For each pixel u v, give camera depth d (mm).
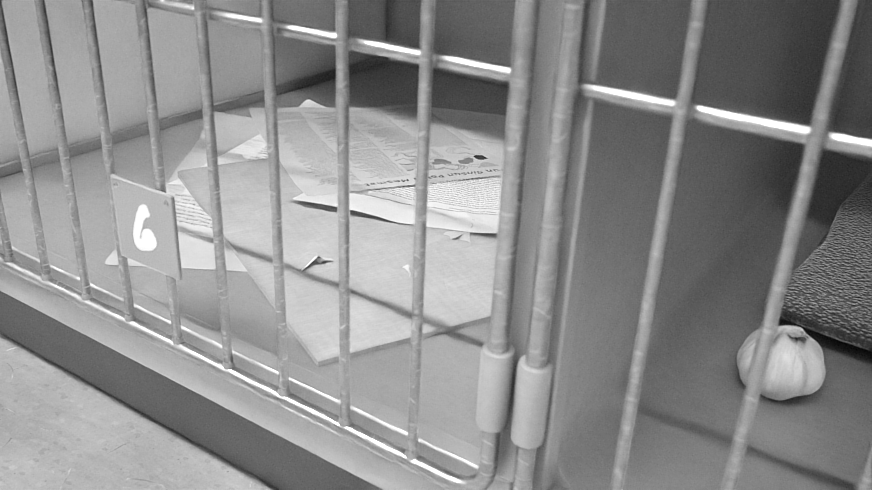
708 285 624
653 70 400
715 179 568
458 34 1179
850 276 633
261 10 404
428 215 740
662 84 418
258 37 1028
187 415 717
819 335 596
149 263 526
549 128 352
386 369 535
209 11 432
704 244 595
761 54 580
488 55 1164
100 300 604
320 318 580
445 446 461
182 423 726
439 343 565
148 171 821
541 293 367
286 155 863
